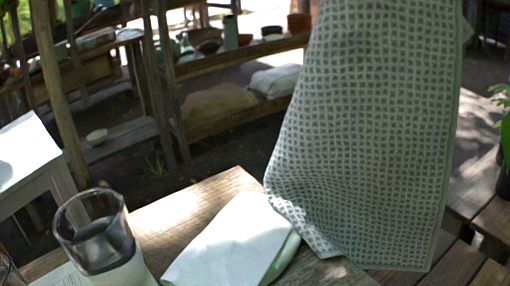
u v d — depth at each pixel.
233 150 2.066
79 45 1.275
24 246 1.375
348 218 0.421
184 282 0.327
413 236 0.401
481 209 1.002
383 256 0.427
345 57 0.292
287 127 0.362
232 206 0.424
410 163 0.345
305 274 0.361
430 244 0.402
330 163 0.368
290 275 0.360
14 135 0.618
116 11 2.337
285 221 0.392
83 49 1.300
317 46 0.297
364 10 0.264
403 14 0.262
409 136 0.328
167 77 1.638
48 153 0.530
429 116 0.313
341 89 0.311
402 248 0.415
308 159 0.368
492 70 3.517
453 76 0.289
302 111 0.339
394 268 0.429
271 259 0.348
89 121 2.560
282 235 0.376
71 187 0.568
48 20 0.996
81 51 1.298
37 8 0.919
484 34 4.273
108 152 1.639
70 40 1.179
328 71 0.304
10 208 0.460
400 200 0.375
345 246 0.424
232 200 0.439
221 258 0.354
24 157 0.525
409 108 0.312
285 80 2.197
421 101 0.306
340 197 0.408
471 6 3.732
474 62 3.711
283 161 0.381
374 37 0.278
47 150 0.539
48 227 1.505
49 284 0.326
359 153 0.352
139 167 1.948
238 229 0.390
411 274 0.775
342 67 0.298
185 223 0.424
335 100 0.319
